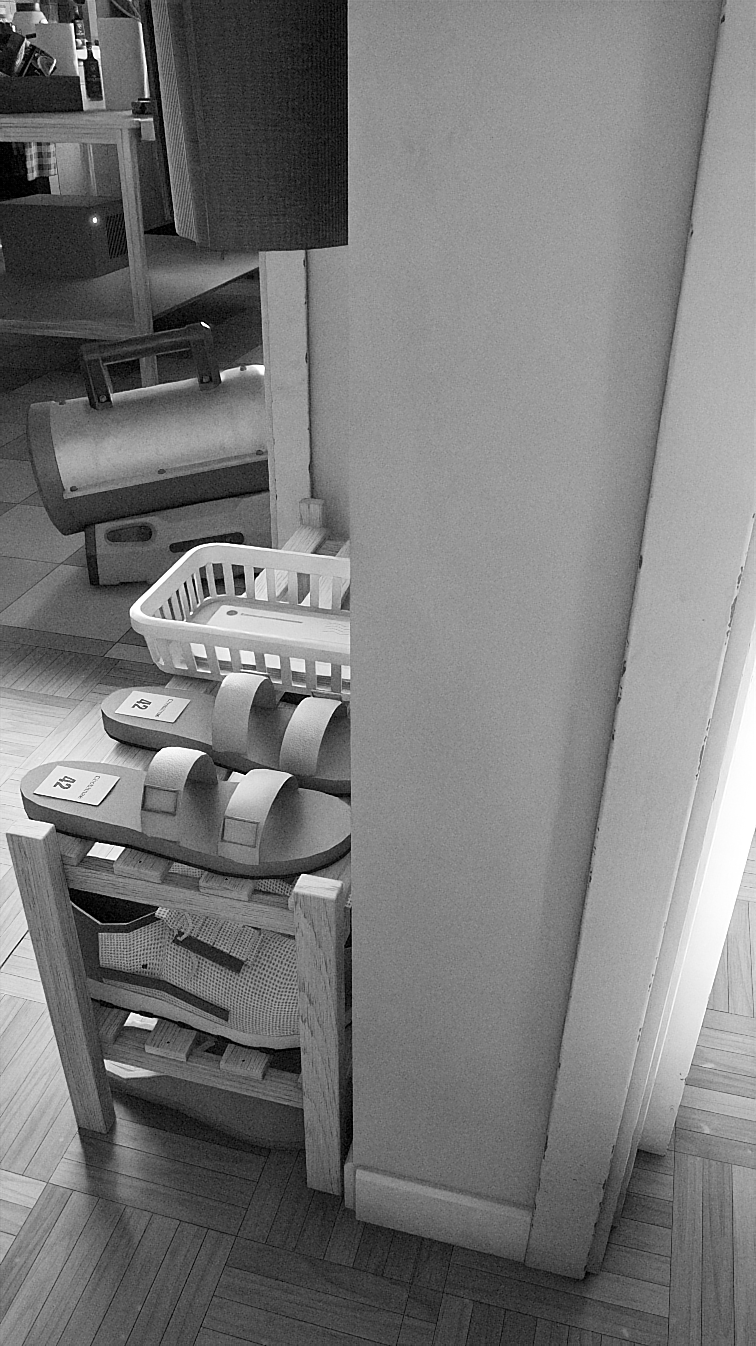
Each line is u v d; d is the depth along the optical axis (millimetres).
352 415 515
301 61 465
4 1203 885
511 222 449
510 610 548
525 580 537
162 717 904
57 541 2076
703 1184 910
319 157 491
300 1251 854
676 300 448
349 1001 883
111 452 1747
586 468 498
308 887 716
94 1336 792
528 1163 789
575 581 530
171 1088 952
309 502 1321
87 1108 929
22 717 1532
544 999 692
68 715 1539
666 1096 883
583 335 466
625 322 459
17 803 1358
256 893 769
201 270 3404
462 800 622
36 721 1524
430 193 452
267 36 456
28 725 1514
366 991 734
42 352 3363
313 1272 839
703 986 806
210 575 1116
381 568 555
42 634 1749
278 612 1115
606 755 579
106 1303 814
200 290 3118
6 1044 1029
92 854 1275
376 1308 815
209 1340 792
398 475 525
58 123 2498
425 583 553
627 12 398
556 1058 719
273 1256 850
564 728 577
